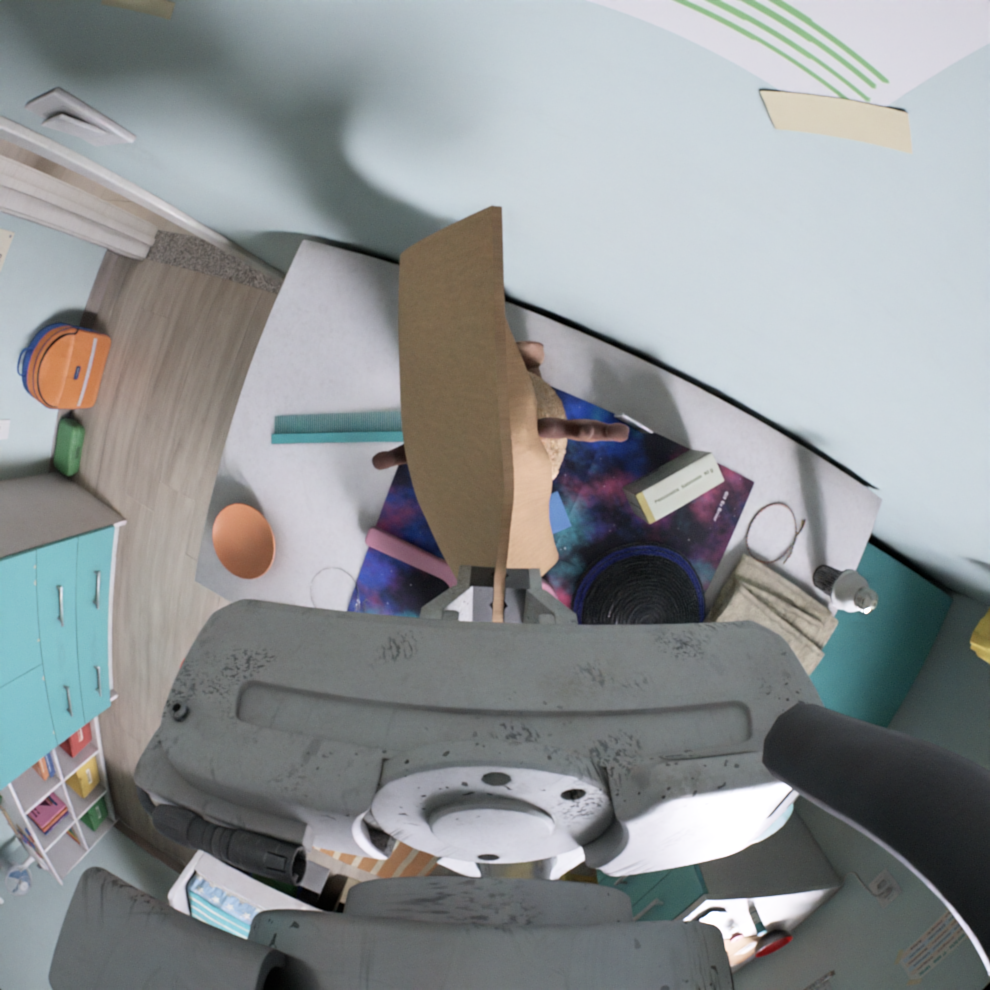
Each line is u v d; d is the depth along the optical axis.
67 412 1.319
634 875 0.969
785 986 0.525
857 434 0.348
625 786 0.090
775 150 0.112
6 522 0.885
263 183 0.327
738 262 0.206
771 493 0.478
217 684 0.111
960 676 0.713
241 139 0.236
